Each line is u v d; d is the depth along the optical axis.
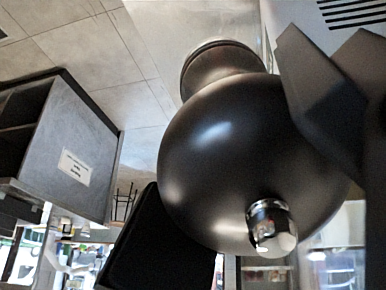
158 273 0.066
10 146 1.638
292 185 0.053
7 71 1.717
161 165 0.063
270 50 0.299
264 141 0.051
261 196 0.054
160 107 2.050
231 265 3.079
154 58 0.481
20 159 1.709
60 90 1.603
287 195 0.054
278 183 0.053
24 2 1.260
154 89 1.865
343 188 0.057
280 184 0.053
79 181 1.716
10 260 3.416
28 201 1.439
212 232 0.062
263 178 0.053
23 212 1.437
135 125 2.291
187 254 0.075
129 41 1.490
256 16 0.391
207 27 0.415
